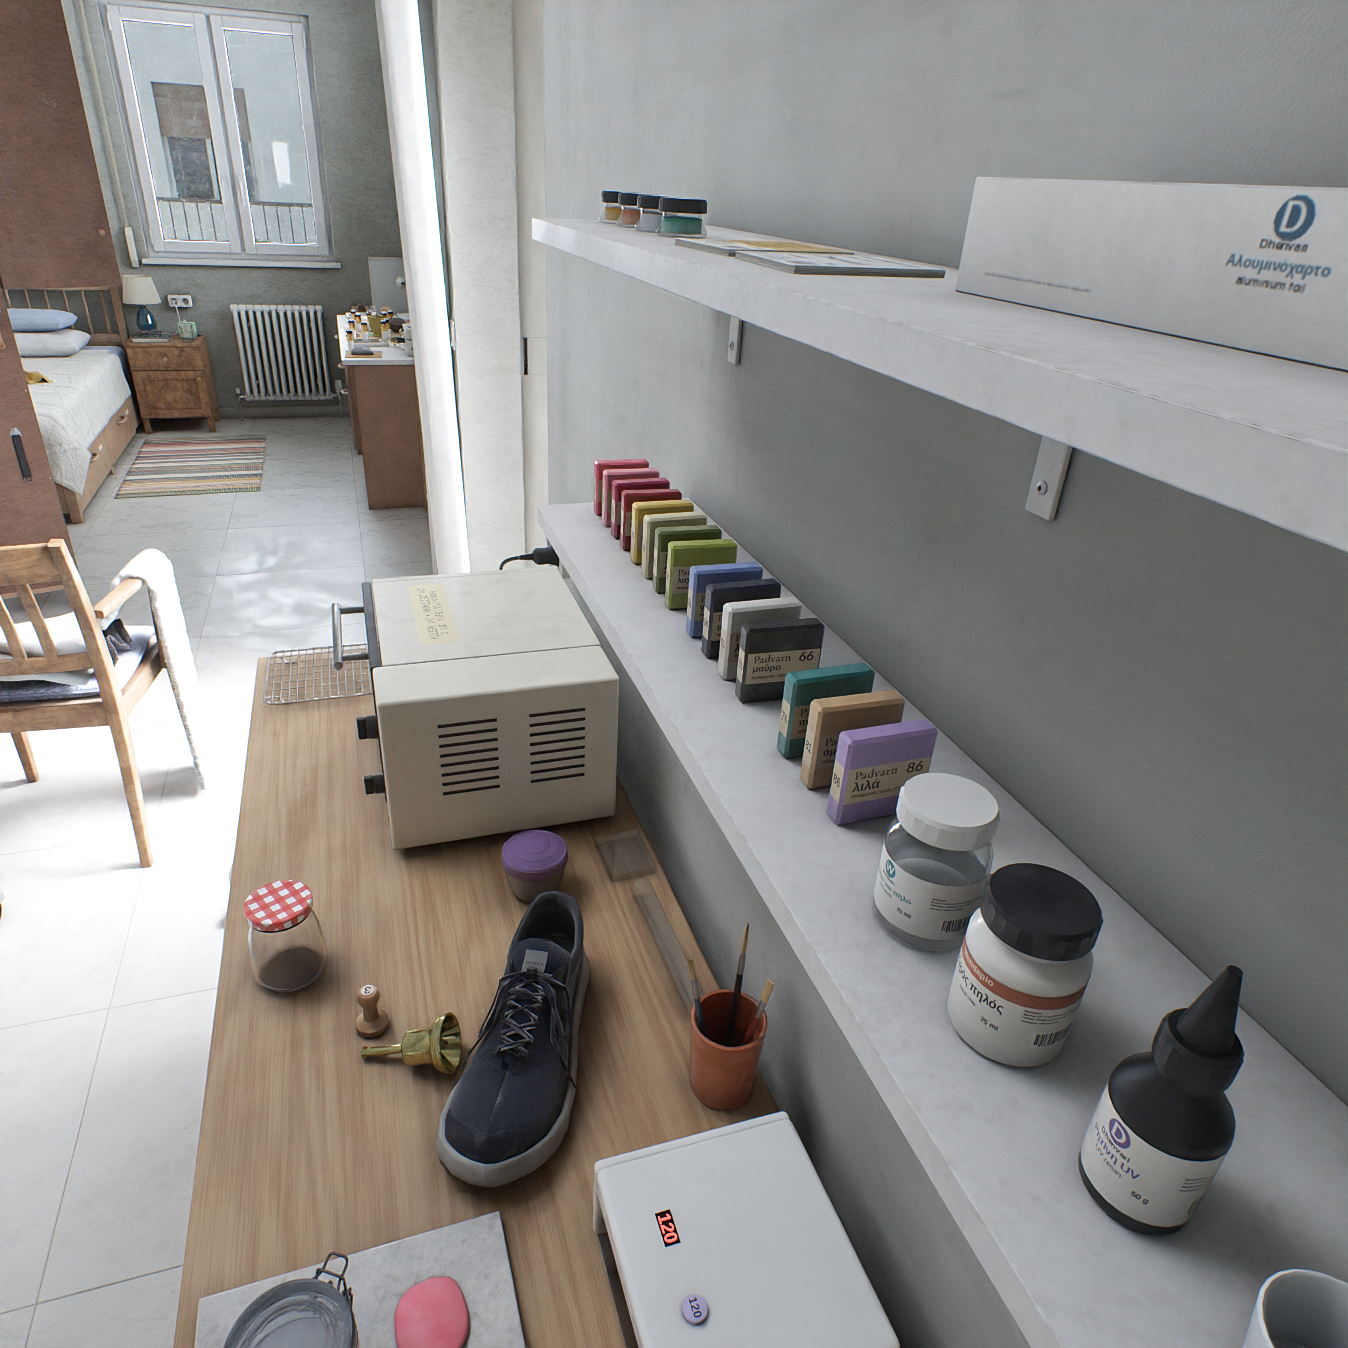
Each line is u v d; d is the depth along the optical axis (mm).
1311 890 370
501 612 1295
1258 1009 399
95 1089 1755
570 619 1286
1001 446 518
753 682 613
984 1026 369
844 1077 800
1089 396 231
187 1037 1868
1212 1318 292
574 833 1236
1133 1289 298
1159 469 213
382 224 5975
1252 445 191
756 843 490
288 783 1302
